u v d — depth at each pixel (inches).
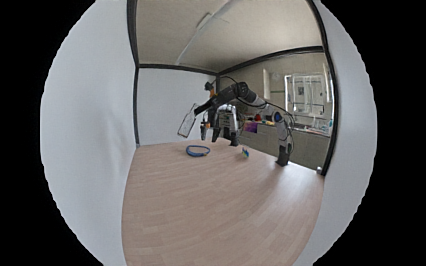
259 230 7.89
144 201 12.23
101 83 7.91
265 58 25.92
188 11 32.04
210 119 24.99
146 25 35.96
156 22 36.18
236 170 23.40
